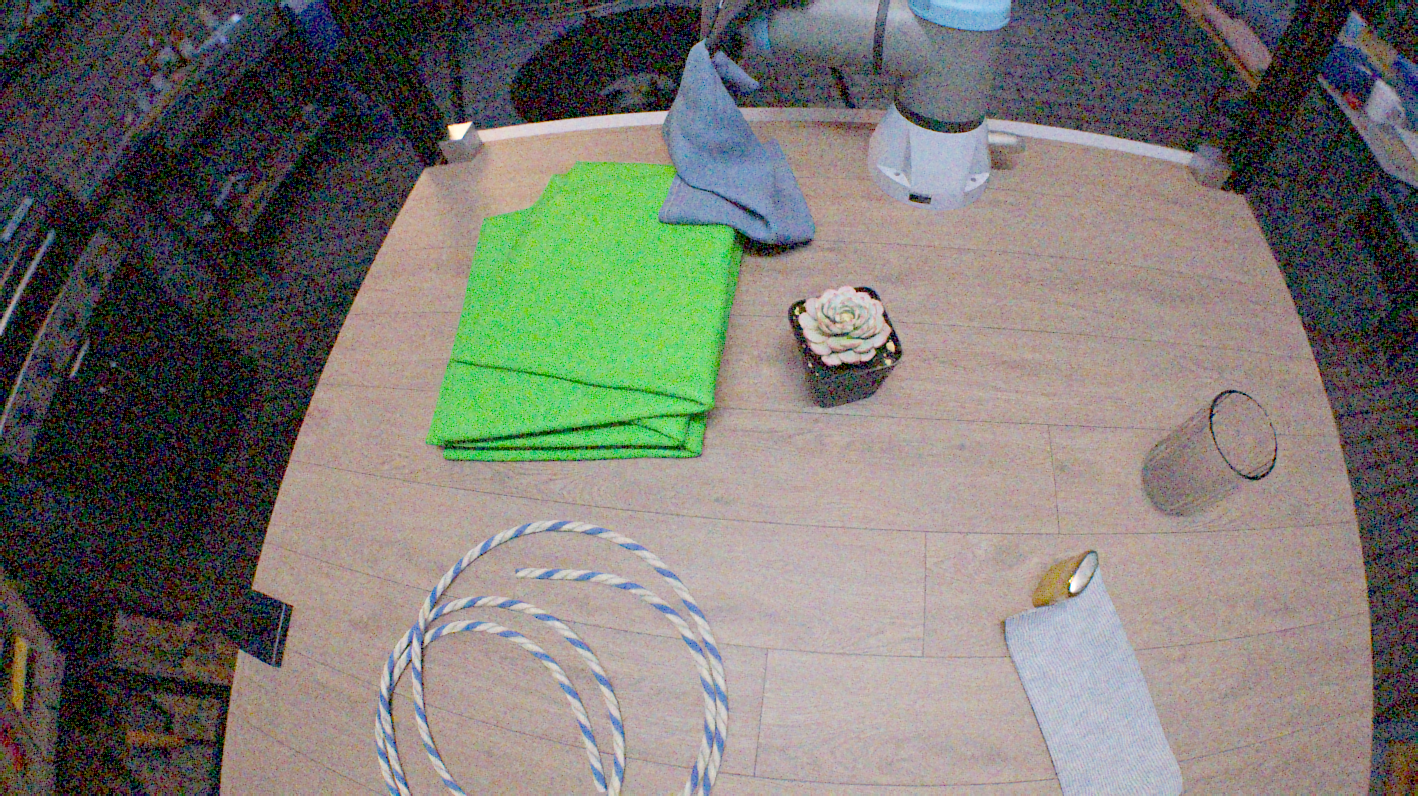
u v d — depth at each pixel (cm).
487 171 62.2
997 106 181.3
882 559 37.1
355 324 53.7
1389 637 76.8
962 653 33.4
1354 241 115.9
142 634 76.3
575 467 43.0
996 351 43.2
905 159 48.9
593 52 165.6
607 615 37.5
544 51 158.0
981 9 33.6
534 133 64.9
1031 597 34.3
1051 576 32.9
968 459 39.5
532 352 42.5
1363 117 70.1
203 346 134.6
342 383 50.2
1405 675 69.3
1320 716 24.1
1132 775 26.5
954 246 48.5
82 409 91.0
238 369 150.0
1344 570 28.8
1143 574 33.4
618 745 32.6
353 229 194.0
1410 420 101.4
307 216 206.1
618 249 46.7
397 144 218.5
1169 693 29.0
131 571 135.5
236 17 153.4
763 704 33.6
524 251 48.3
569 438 41.3
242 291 191.5
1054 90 184.6
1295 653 27.3
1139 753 27.3
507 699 35.3
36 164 92.5
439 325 51.7
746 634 35.9
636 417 39.6
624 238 47.2
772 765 31.7
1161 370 40.3
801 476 40.6
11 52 67.0
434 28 282.0
